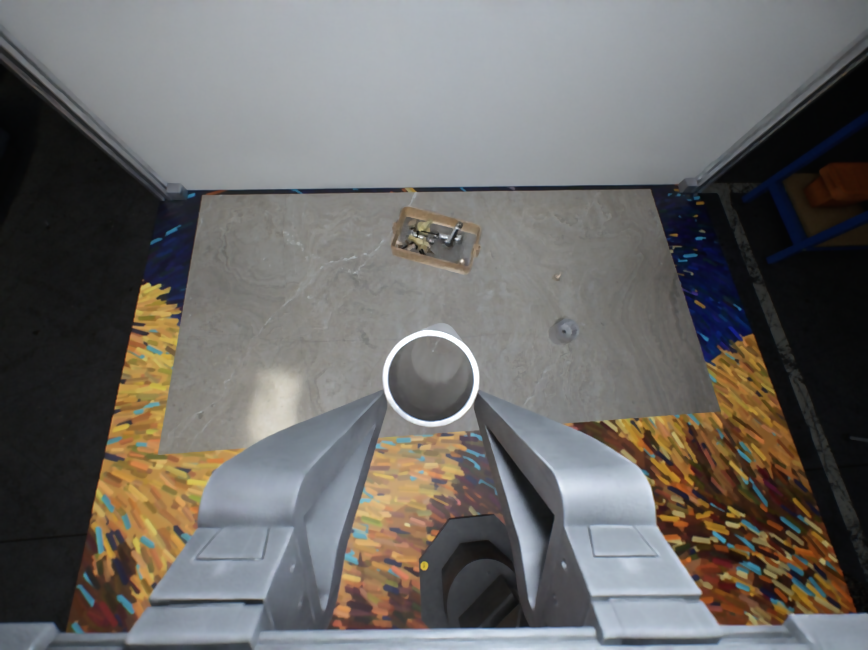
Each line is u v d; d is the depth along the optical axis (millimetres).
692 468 644
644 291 756
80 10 430
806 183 1773
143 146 635
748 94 620
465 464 619
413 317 699
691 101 625
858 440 1545
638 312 739
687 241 808
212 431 605
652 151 742
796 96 618
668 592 54
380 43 492
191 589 54
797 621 52
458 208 791
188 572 56
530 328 709
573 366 690
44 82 487
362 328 684
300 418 622
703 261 793
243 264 709
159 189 708
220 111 578
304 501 68
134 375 627
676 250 798
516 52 518
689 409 679
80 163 1758
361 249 740
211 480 65
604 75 564
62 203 1680
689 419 674
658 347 716
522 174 784
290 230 742
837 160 2147
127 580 531
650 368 700
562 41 508
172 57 491
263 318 676
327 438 85
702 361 713
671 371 701
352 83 547
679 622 51
